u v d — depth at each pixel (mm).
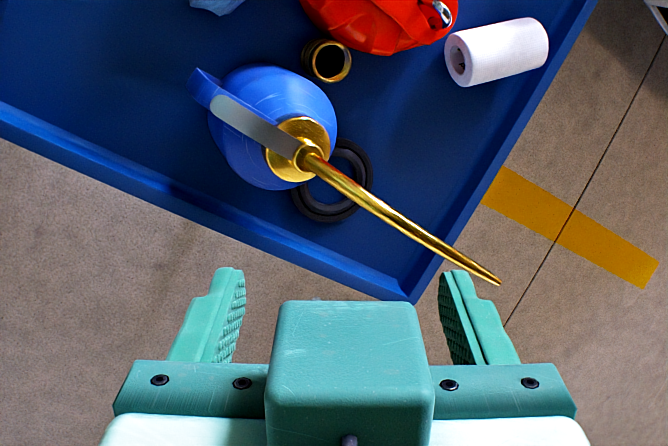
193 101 411
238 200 453
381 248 516
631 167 1699
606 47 1493
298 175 340
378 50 402
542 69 484
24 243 1166
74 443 1396
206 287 1359
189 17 387
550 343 1874
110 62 380
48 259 1198
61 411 1348
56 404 1336
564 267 1756
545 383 138
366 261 516
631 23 1492
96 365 1335
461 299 204
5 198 1116
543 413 129
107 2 363
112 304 1291
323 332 120
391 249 521
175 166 425
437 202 518
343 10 381
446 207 522
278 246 456
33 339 1253
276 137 307
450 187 517
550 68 479
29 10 347
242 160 359
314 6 386
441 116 486
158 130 410
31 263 1187
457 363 194
